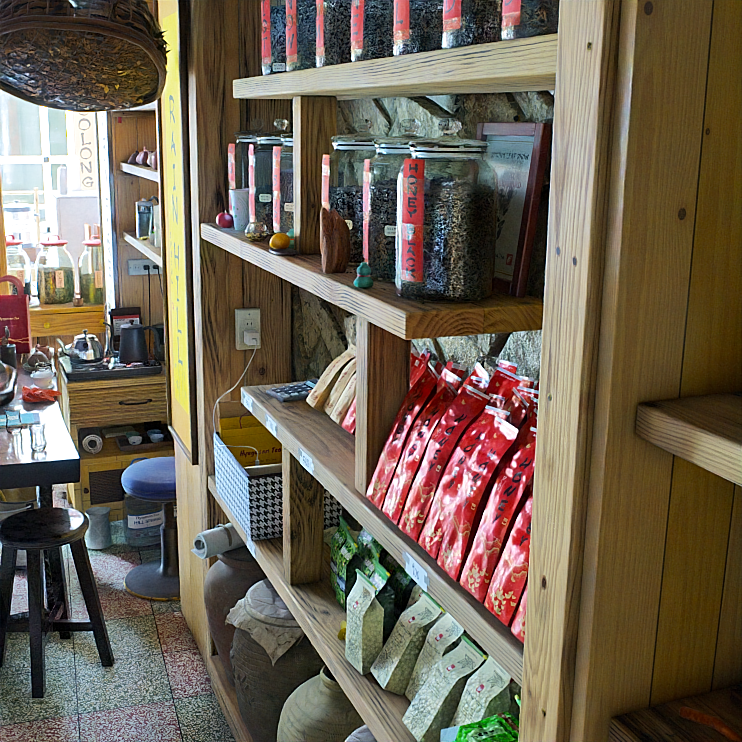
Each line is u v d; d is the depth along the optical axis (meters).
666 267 1.051
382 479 1.761
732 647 1.223
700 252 1.063
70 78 2.850
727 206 1.063
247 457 2.901
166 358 3.514
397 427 1.767
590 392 1.085
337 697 2.250
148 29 2.767
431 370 1.766
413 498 1.645
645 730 1.138
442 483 1.579
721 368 1.112
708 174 1.044
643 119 0.998
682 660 1.195
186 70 2.918
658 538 1.134
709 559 1.173
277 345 3.089
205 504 3.138
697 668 1.208
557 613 1.164
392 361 1.790
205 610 3.282
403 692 1.911
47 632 3.266
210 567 3.177
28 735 2.984
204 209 2.907
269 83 2.154
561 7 1.058
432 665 1.830
